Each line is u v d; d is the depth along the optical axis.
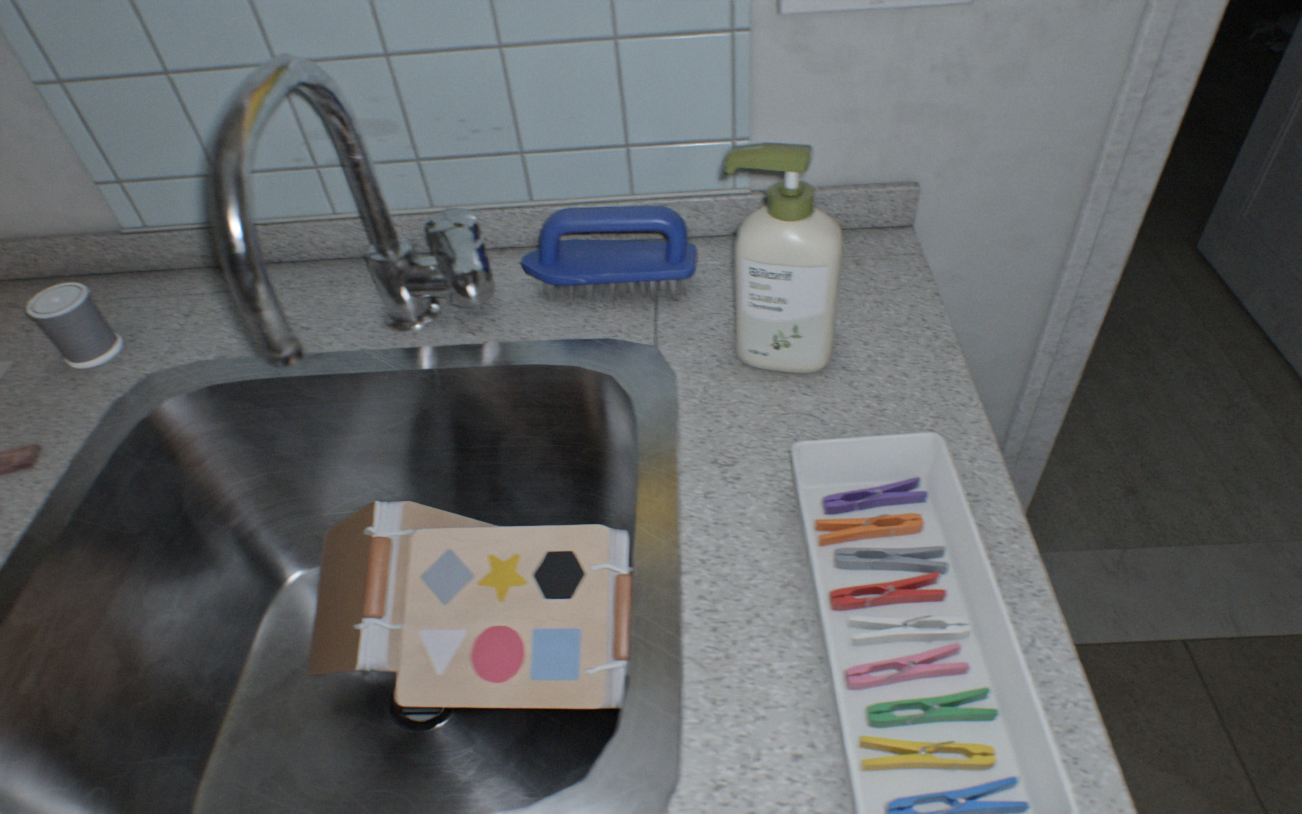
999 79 0.726
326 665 0.690
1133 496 1.670
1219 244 2.136
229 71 0.711
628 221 0.711
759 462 0.613
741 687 0.489
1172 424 1.801
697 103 0.735
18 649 0.560
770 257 0.598
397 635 0.632
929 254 0.860
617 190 0.798
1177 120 0.743
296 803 0.691
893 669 0.487
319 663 0.710
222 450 0.755
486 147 0.765
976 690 0.463
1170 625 1.464
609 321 0.742
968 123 0.756
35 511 0.625
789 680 0.490
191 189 0.793
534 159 0.774
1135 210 0.811
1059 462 1.747
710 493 0.595
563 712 0.734
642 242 0.764
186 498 0.740
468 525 0.723
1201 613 1.476
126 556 0.667
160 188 0.792
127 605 0.663
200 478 0.750
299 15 0.678
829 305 0.625
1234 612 1.472
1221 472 1.698
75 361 0.742
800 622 0.517
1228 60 3.072
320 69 0.574
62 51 0.697
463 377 0.716
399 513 0.657
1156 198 2.436
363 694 0.759
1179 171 2.535
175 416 0.714
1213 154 2.595
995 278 0.882
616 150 0.767
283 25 0.683
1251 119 2.741
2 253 0.836
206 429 0.736
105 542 0.647
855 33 0.698
